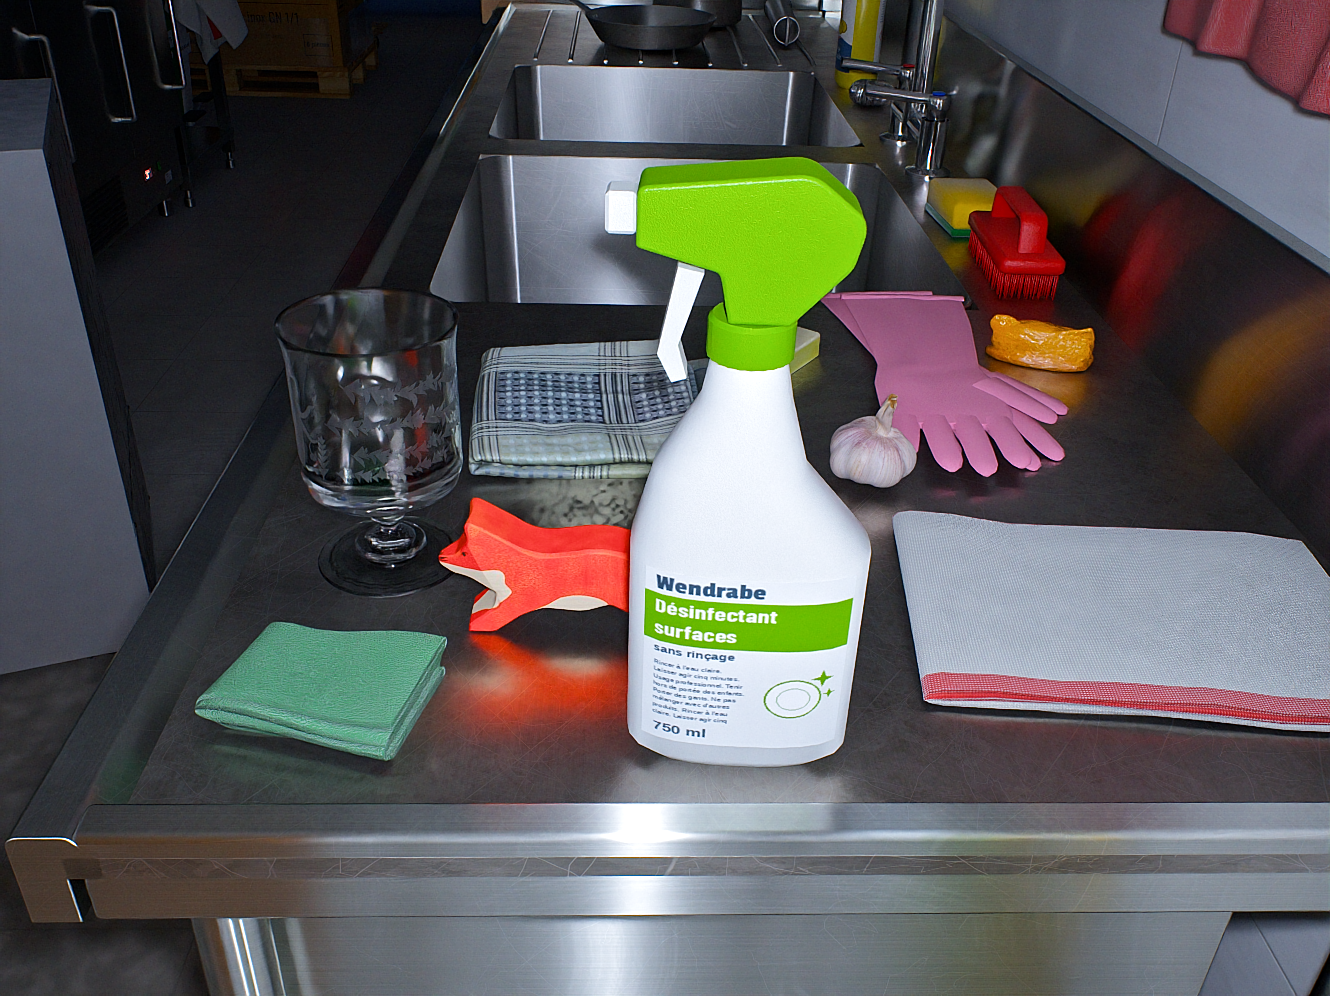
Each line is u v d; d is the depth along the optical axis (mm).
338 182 4470
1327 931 770
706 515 481
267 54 5569
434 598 660
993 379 900
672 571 494
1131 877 520
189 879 501
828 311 1051
